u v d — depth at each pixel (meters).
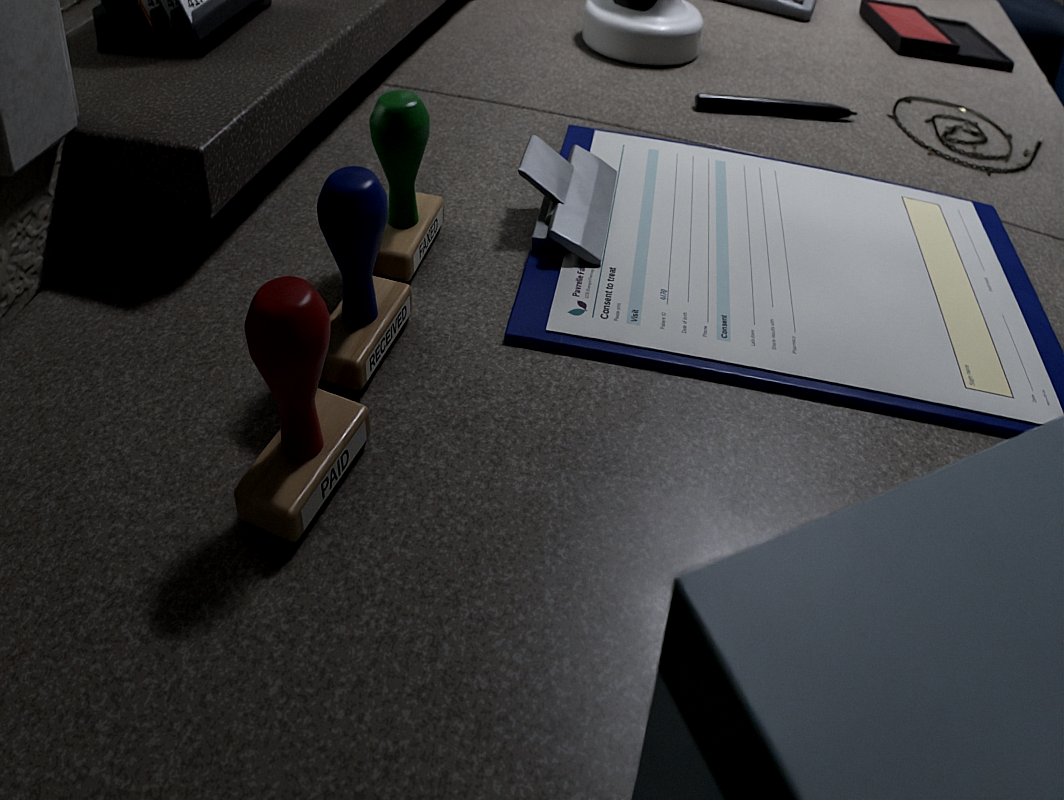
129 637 0.290
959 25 0.870
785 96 0.672
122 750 0.259
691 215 0.507
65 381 0.386
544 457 0.365
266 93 0.471
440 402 0.386
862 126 0.642
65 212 0.451
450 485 0.351
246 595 0.307
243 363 0.400
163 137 0.428
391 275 0.445
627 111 0.626
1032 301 0.470
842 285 0.463
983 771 0.142
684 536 0.337
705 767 0.172
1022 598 0.170
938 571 0.175
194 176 0.426
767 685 0.154
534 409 0.386
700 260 0.472
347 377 0.379
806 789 0.140
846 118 0.650
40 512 0.328
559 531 0.336
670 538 0.336
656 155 0.563
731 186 0.538
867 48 0.785
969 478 0.195
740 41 0.762
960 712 0.150
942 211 0.538
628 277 0.455
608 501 0.349
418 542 0.329
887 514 0.186
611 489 0.353
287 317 0.293
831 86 0.698
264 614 0.301
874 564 0.176
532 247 0.469
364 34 0.574
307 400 0.318
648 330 0.423
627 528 0.339
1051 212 0.568
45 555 0.312
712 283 0.456
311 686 0.282
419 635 0.299
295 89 0.499
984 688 0.154
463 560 0.324
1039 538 0.182
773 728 0.148
